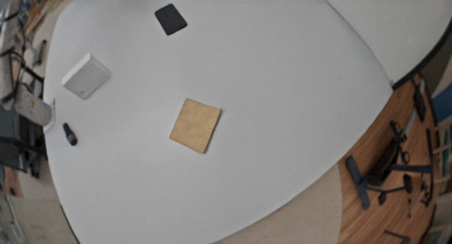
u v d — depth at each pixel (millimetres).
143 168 402
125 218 359
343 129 405
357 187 903
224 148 410
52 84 512
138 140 424
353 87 439
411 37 246
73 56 541
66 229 736
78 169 401
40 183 1006
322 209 937
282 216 952
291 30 504
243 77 461
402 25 264
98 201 372
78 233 324
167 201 376
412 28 221
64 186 380
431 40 143
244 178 387
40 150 986
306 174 380
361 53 475
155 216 364
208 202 374
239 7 541
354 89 437
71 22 638
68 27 627
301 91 442
